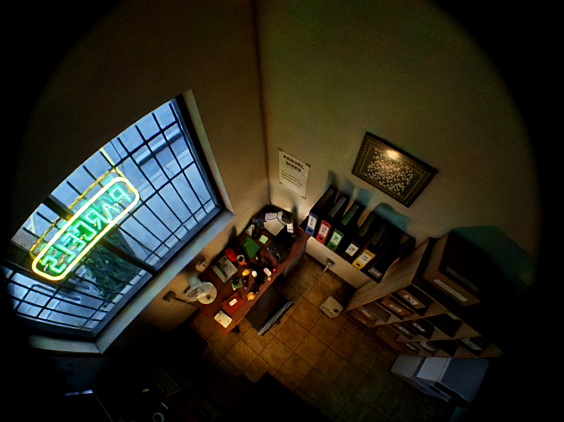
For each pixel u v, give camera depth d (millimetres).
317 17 738
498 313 892
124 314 1537
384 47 671
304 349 2331
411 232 1295
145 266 1556
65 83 483
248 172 1788
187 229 1905
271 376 2179
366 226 1377
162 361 2178
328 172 1476
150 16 566
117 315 1529
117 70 615
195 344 2374
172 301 1769
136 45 607
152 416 1337
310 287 2717
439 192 957
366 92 881
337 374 2155
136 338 1729
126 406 1315
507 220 725
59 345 990
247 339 2411
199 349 2225
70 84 500
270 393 2075
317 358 2268
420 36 545
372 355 2233
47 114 486
